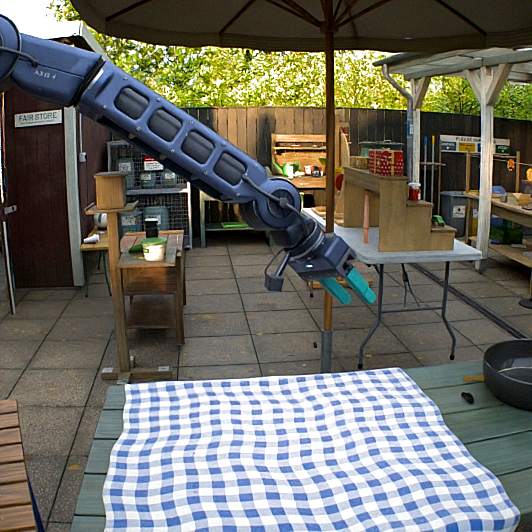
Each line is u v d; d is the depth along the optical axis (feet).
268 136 23.230
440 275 17.582
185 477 3.461
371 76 54.801
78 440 8.103
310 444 3.870
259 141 23.238
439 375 4.917
